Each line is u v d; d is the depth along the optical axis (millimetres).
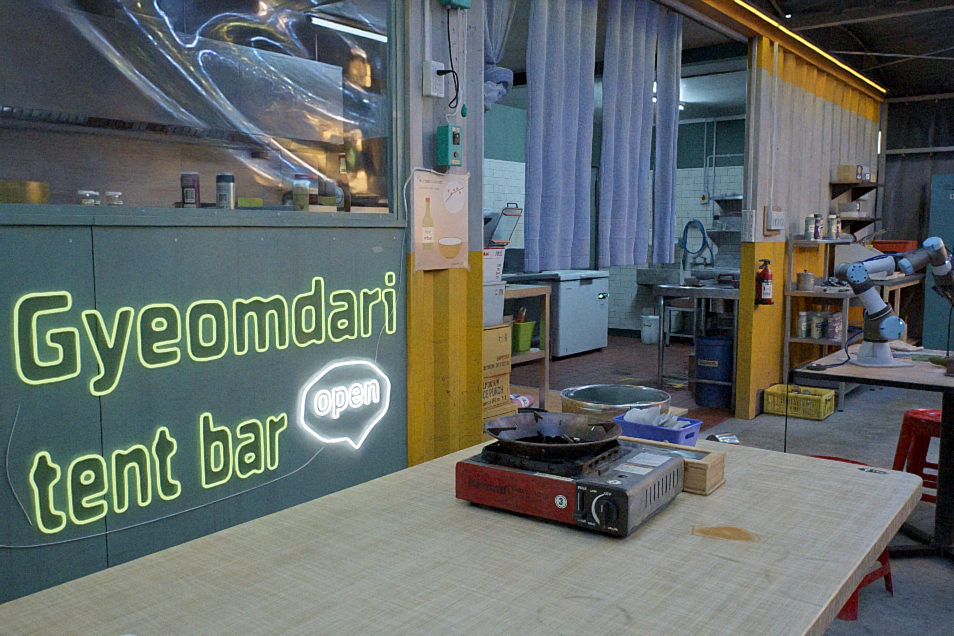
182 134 5370
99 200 5064
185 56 4514
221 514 2275
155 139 5202
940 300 7576
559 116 3723
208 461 2230
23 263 1817
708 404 6013
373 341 2704
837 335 5964
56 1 4562
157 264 2073
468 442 3169
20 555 1853
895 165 8179
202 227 2168
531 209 3615
